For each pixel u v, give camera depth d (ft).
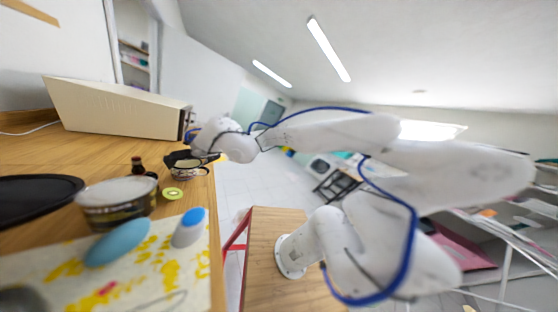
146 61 4.905
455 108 5.035
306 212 4.503
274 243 1.230
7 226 0.543
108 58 2.085
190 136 0.976
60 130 1.305
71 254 0.542
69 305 0.434
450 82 3.793
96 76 1.933
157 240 0.689
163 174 1.197
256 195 4.472
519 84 3.094
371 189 0.725
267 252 1.126
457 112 5.057
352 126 0.517
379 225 0.565
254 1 3.376
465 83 3.636
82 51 1.656
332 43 3.890
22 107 1.214
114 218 0.612
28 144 1.011
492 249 3.798
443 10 2.222
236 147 0.667
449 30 2.487
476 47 2.618
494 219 3.977
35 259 0.499
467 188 0.427
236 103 9.902
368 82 5.365
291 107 14.747
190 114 2.480
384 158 0.694
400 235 0.499
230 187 4.412
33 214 0.593
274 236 1.303
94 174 0.952
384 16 2.643
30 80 1.230
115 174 1.016
